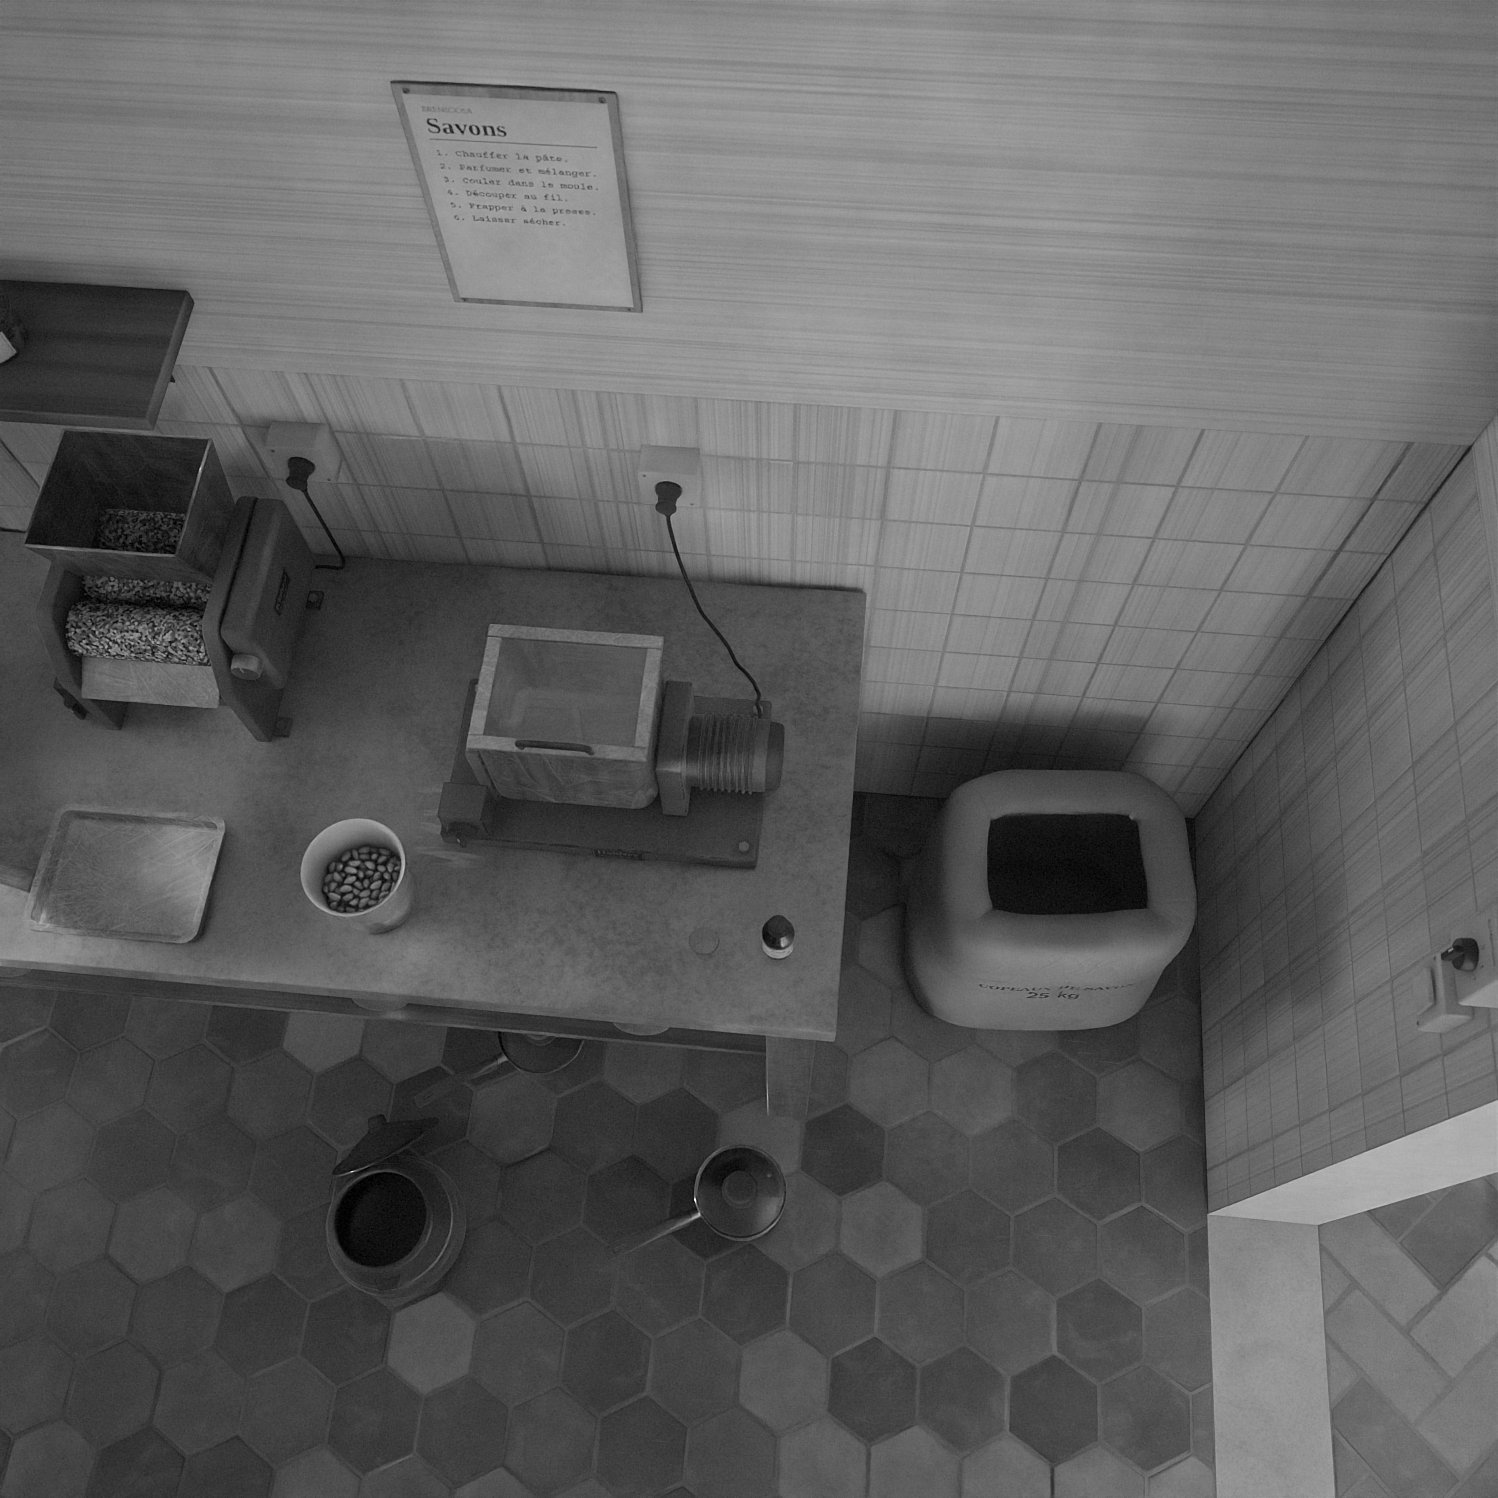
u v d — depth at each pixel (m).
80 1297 2.659
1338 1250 2.635
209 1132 2.777
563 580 2.278
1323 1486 2.479
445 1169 2.736
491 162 1.522
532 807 2.081
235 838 2.111
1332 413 1.771
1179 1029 2.809
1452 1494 2.470
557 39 1.380
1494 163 1.406
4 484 2.230
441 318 1.771
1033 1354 2.576
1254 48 1.316
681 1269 2.651
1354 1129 2.001
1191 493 1.950
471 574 2.287
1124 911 2.408
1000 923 2.396
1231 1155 2.551
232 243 1.684
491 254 1.650
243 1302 2.648
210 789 2.145
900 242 1.579
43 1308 2.653
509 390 1.890
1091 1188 2.691
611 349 1.793
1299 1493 2.475
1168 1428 2.522
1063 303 1.641
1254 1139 2.431
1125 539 2.068
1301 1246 2.639
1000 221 1.537
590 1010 1.992
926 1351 2.583
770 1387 2.566
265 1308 2.642
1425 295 1.575
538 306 1.724
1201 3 1.279
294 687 2.212
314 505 2.072
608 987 2.004
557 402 1.903
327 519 2.232
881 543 2.141
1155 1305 2.605
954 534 2.100
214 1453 2.545
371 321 1.789
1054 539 2.086
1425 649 1.891
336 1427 2.557
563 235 1.611
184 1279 2.667
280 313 1.792
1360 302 1.594
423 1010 2.661
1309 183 1.451
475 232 1.620
